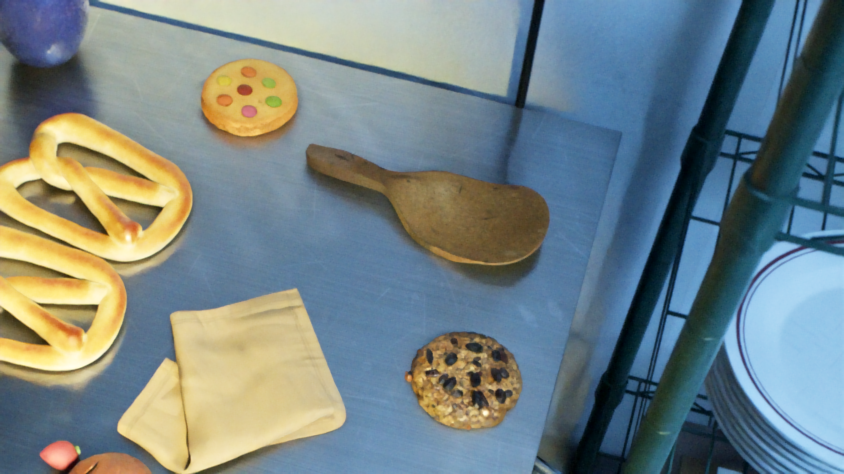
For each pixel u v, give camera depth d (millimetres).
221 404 1070
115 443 1063
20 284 1120
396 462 1059
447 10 1268
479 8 1254
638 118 1299
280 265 1158
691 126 1287
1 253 1145
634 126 1308
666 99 1271
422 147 1232
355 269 1158
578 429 1728
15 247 1141
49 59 1241
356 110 1255
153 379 1093
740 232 736
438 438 1071
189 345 1099
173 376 1095
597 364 1613
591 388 1653
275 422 1058
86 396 1085
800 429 984
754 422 1004
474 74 1319
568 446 1764
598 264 1477
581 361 1618
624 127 1313
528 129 1247
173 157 1220
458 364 1089
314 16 1323
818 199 1309
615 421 1687
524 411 1086
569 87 1295
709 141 1230
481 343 1101
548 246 1175
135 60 1283
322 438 1069
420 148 1231
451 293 1146
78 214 1183
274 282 1148
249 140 1232
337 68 1283
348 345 1116
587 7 1217
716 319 799
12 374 1095
